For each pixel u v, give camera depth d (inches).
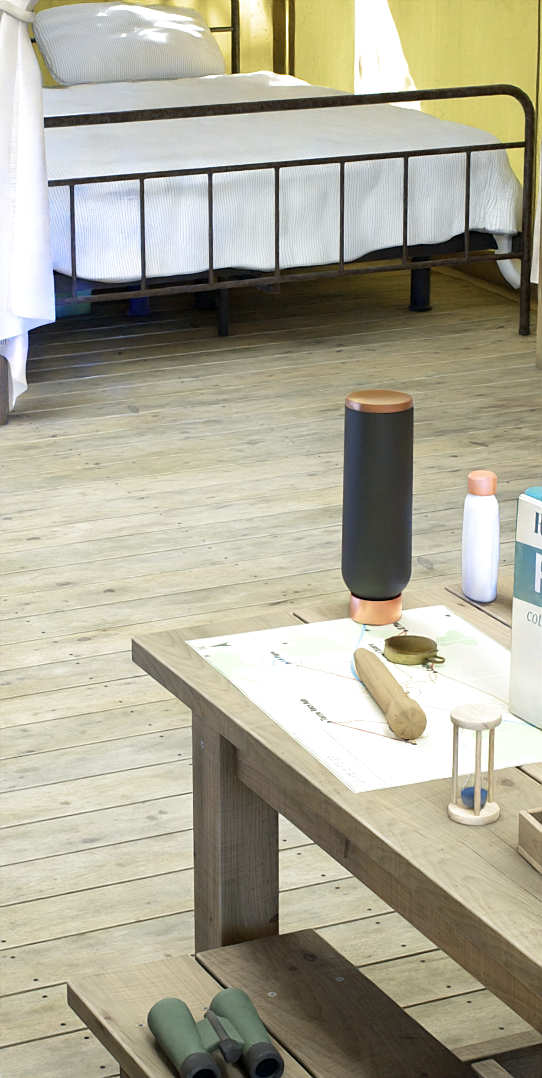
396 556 112.91
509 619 114.88
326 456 249.17
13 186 251.19
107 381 277.84
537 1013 89.07
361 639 112.45
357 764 98.98
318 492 237.51
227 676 108.12
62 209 271.09
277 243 280.96
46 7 351.54
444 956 148.38
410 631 113.38
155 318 306.96
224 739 110.28
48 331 300.70
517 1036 124.10
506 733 101.94
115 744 179.31
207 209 278.28
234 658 110.24
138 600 208.67
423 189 288.78
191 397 271.06
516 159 314.88
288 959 109.83
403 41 337.15
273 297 317.84
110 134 292.07
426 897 89.97
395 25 338.50
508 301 314.89
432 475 242.66
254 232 282.12
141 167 275.72
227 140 288.04
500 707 104.53
